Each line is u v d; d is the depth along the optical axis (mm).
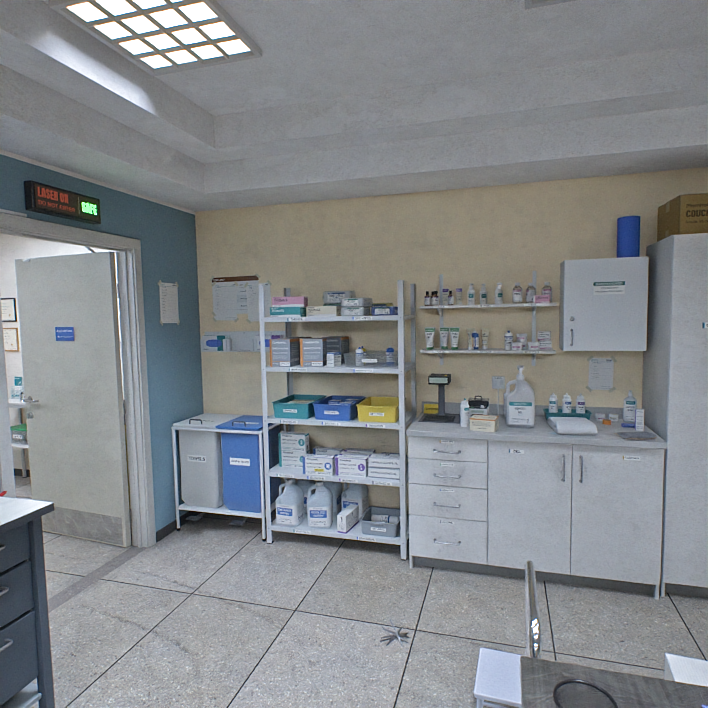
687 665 1381
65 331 3555
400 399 3191
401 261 3603
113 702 2108
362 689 2155
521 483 2915
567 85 2547
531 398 3028
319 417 3401
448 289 3468
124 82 2386
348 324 3755
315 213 3756
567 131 2781
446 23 2167
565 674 982
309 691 2150
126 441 3691
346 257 3716
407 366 3318
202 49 2328
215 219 3996
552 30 2237
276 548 3475
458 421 3245
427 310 3580
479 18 2135
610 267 2992
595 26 2211
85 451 3583
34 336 3678
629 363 3240
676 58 2406
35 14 1933
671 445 2714
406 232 3576
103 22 2071
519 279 3387
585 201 3235
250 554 3395
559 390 3374
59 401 3638
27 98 2164
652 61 2434
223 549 3475
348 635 2520
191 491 3760
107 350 3427
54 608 2803
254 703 2089
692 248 2611
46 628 1976
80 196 2881
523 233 3356
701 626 2539
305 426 3923
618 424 3103
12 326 5075
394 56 2437
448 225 3490
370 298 3347
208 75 2594
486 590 2903
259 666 2309
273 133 3015
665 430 2745
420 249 3558
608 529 2802
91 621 2676
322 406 3381
